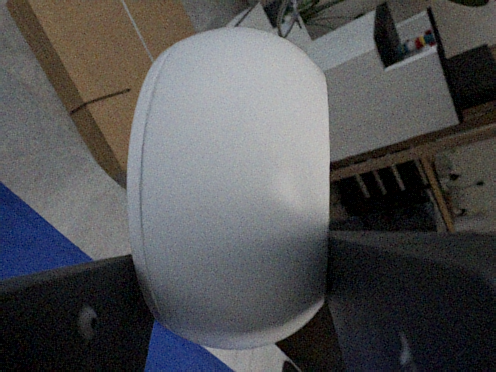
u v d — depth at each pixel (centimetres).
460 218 316.1
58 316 6.0
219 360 50.4
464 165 325.5
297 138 8.8
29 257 33.5
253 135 8.4
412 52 217.0
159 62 10.2
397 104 200.7
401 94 196.6
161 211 8.5
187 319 9.6
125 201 44.0
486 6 246.2
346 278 7.9
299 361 105.2
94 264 8.3
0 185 33.0
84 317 6.6
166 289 9.1
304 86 9.6
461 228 314.4
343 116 213.4
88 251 38.5
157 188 8.5
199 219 8.3
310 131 9.1
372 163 231.8
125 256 10.1
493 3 244.2
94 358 7.0
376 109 205.3
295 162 8.7
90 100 128.0
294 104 9.1
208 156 8.3
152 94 9.3
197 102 8.7
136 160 8.9
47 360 5.6
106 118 131.8
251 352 56.6
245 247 8.4
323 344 105.2
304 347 107.7
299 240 8.9
